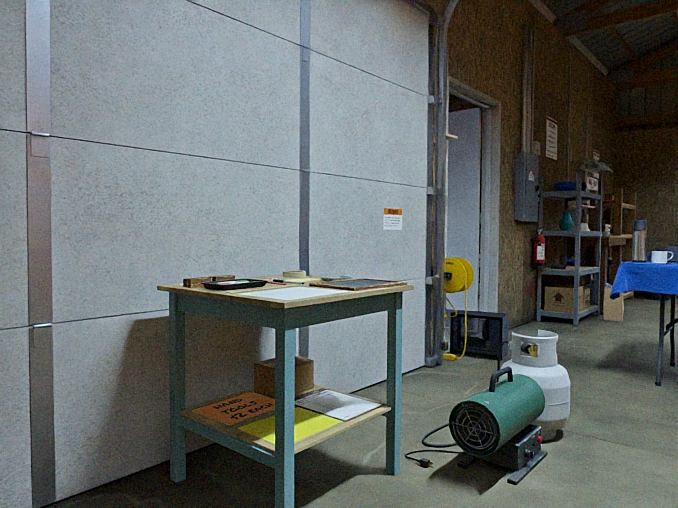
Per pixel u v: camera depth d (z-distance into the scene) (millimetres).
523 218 4734
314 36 2562
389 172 3093
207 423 1740
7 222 1551
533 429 2066
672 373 3340
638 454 2104
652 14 5261
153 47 1901
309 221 2570
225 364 2196
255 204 2298
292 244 2484
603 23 5563
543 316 5518
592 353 3896
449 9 3426
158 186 1932
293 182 2476
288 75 2433
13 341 1573
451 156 4750
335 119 2701
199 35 2051
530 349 2338
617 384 3091
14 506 1584
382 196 3044
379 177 3016
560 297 5186
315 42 2569
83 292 1731
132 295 1866
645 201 7496
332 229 2707
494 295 4551
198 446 2101
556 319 5444
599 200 5663
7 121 1542
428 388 2995
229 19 2162
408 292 3296
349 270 2827
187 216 2032
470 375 3275
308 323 1541
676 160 7233
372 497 1753
